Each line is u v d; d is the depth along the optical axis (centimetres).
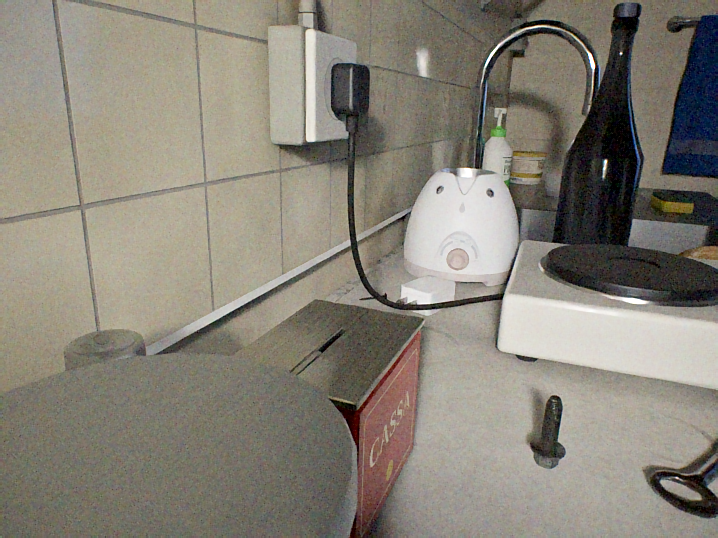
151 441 12.4
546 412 31.3
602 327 40.3
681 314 39.0
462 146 112.8
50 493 10.6
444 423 36.2
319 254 54.3
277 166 44.3
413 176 81.9
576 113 168.3
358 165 60.7
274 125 42.3
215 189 37.1
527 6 165.5
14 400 13.9
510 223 64.2
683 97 149.2
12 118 23.2
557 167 174.8
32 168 24.4
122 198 29.5
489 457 32.8
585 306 40.5
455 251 61.7
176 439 12.5
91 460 11.7
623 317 39.6
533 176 154.7
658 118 160.1
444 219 63.1
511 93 174.1
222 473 11.4
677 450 33.9
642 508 28.8
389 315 30.4
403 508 28.3
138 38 29.0
